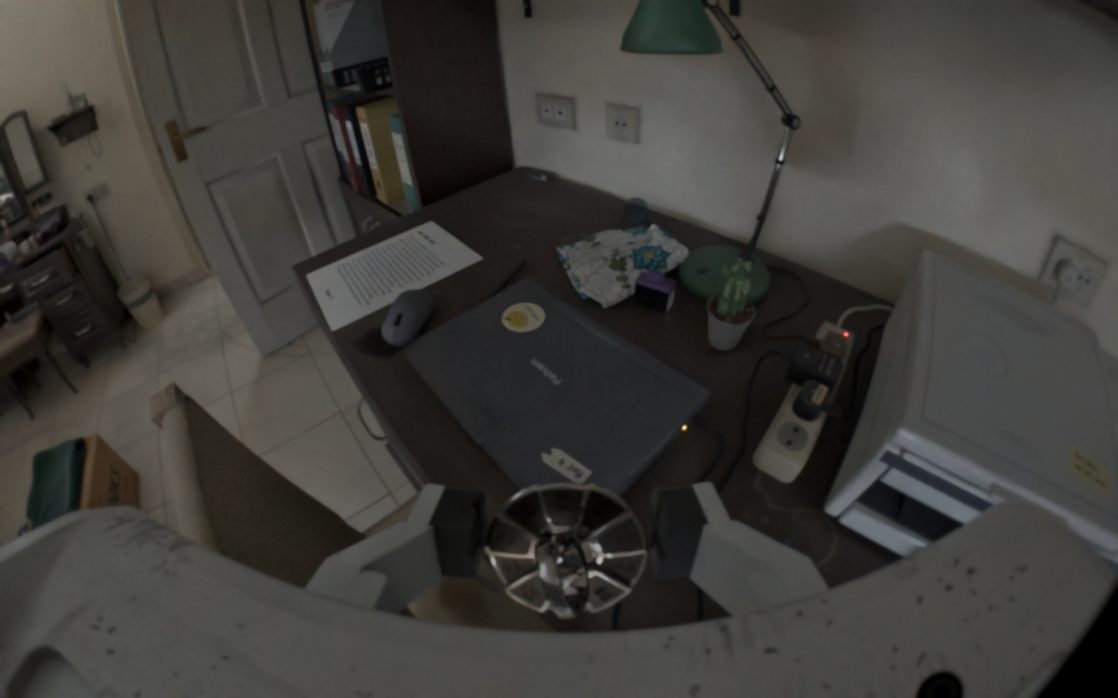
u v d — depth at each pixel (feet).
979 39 0.832
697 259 2.070
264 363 5.133
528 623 1.311
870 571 0.626
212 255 4.360
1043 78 0.607
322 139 5.176
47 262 3.859
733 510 0.984
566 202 2.981
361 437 4.036
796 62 1.640
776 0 1.574
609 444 1.225
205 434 0.915
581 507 0.268
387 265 2.502
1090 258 0.513
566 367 1.553
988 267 1.075
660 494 0.258
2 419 3.370
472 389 1.509
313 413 4.344
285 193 4.970
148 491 3.109
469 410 1.422
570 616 0.199
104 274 5.581
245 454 1.081
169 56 3.378
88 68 4.650
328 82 4.485
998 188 0.960
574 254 2.268
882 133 1.410
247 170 4.503
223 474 0.831
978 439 0.475
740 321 1.474
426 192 3.337
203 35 3.582
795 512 0.906
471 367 1.610
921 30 1.058
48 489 1.961
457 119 3.294
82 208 5.283
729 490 1.049
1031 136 0.744
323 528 1.205
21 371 4.056
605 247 2.281
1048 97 0.610
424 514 0.251
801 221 1.947
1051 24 0.474
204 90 3.802
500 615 1.357
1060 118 0.579
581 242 2.388
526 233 2.658
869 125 1.453
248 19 3.909
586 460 1.185
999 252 1.010
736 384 1.416
